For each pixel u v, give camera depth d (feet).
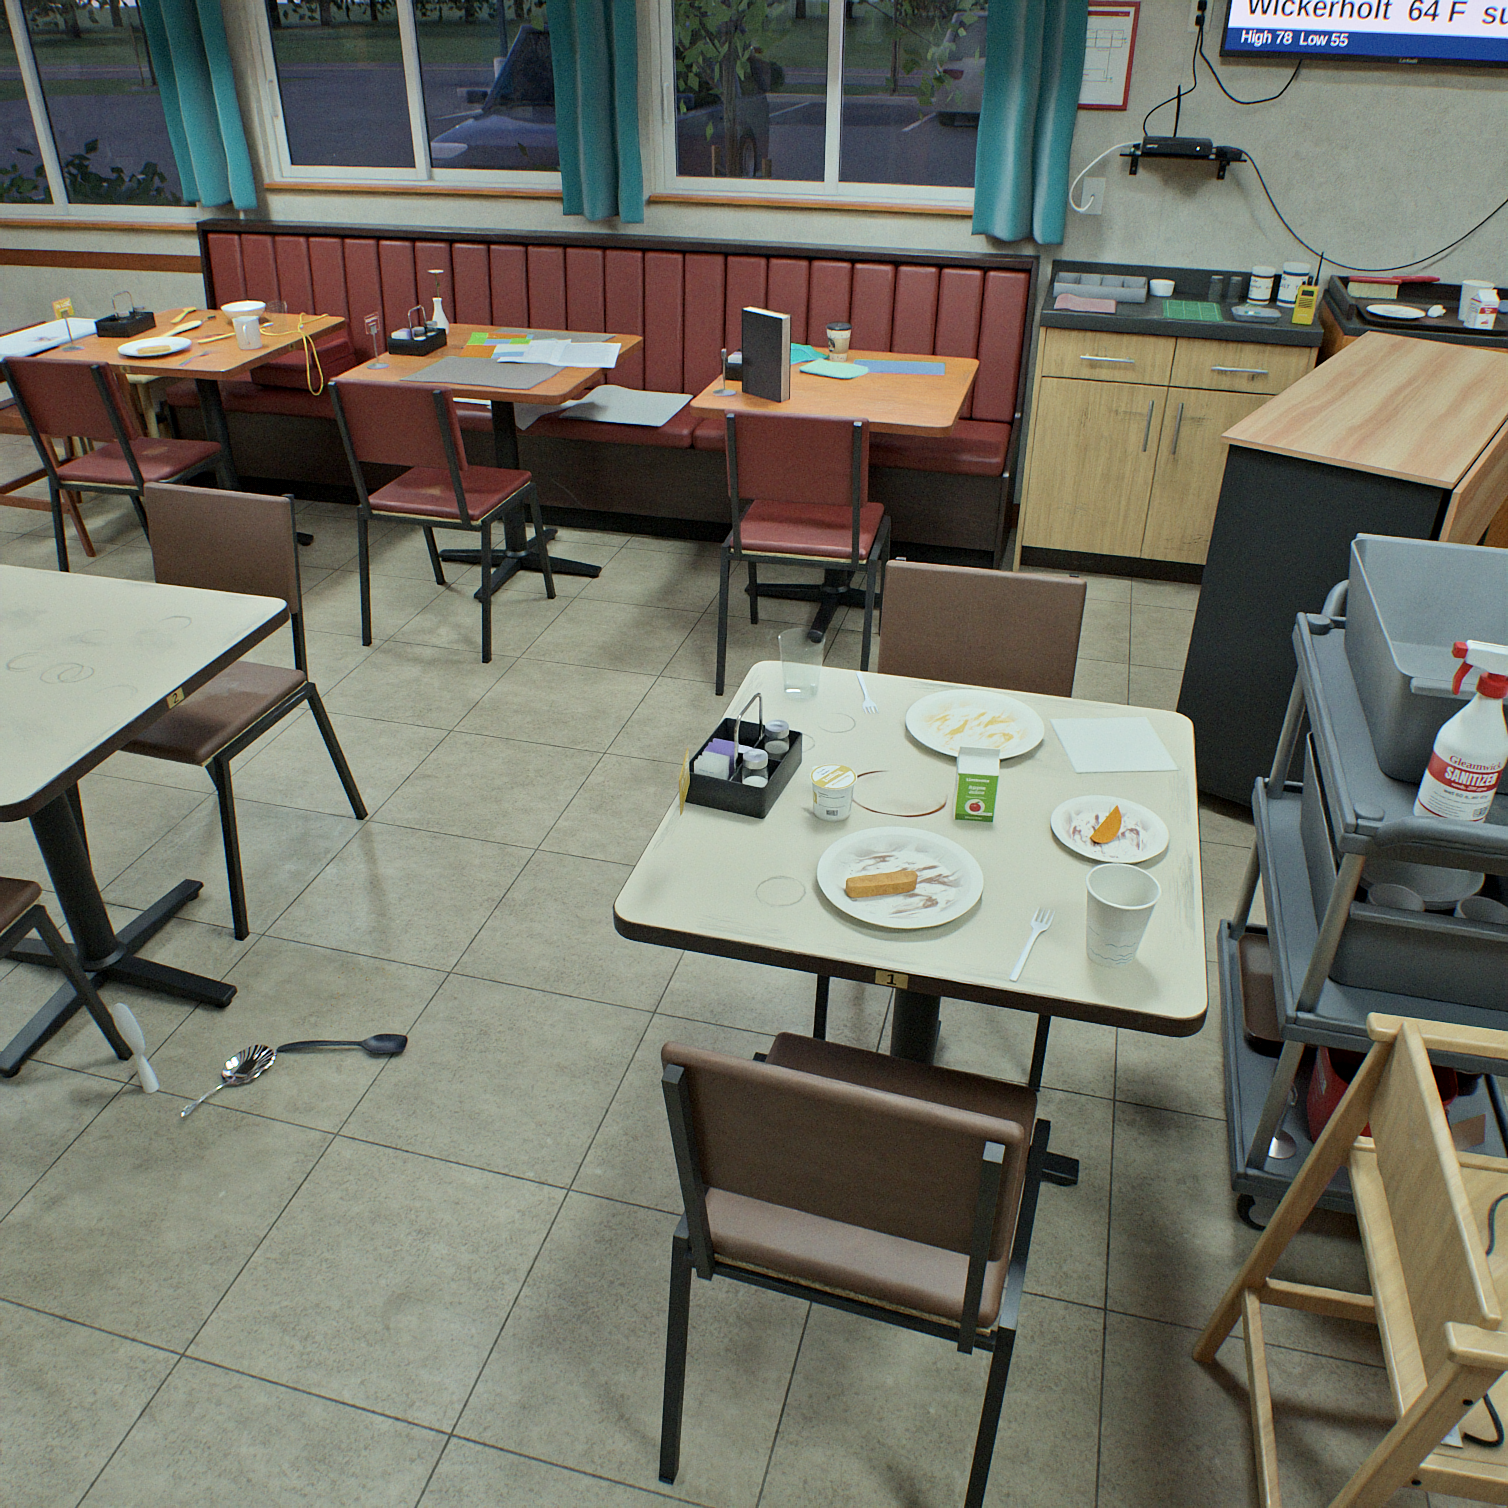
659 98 14.295
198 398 15.766
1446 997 5.980
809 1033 8.170
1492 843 4.941
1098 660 12.669
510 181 15.376
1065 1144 7.386
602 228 15.118
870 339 14.593
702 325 15.025
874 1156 4.251
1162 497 13.654
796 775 6.279
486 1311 6.431
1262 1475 5.079
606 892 9.423
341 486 16.242
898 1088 5.784
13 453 18.244
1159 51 12.683
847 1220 4.605
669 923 5.293
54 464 14.313
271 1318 6.376
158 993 8.445
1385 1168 4.806
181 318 14.777
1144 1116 7.568
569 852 9.852
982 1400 6.028
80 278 17.328
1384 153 12.619
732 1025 8.230
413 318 15.928
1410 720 5.432
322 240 15.804
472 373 12.667
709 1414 5.966
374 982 8.560
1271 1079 7.078
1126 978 5.007
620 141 13.986
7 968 8.641
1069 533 14.136
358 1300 6.475
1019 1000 4.966
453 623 13.338
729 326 14.950
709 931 5.250
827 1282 4.987
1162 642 13.024
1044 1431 5.893
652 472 14.825
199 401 15.785
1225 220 13.331
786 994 8.484
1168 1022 4.831
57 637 7.575
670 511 15.027
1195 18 12.431
